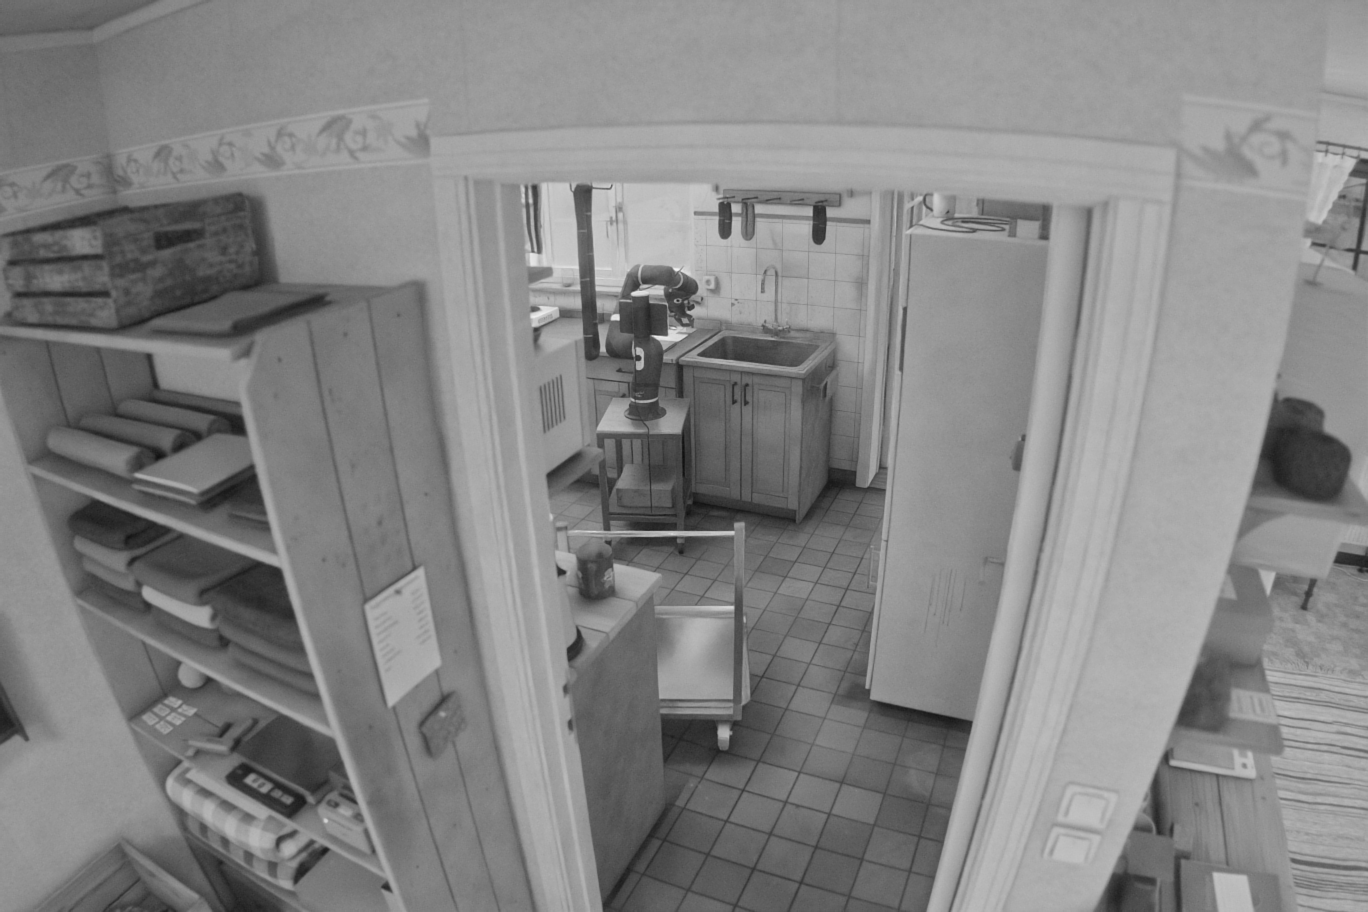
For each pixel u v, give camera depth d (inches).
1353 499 34.40
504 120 41.73
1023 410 92.00
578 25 37.95
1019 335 88.89
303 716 47.48
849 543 162.47
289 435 39.90
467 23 40.24
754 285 178.31
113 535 54.58
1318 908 74.79
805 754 108.78
